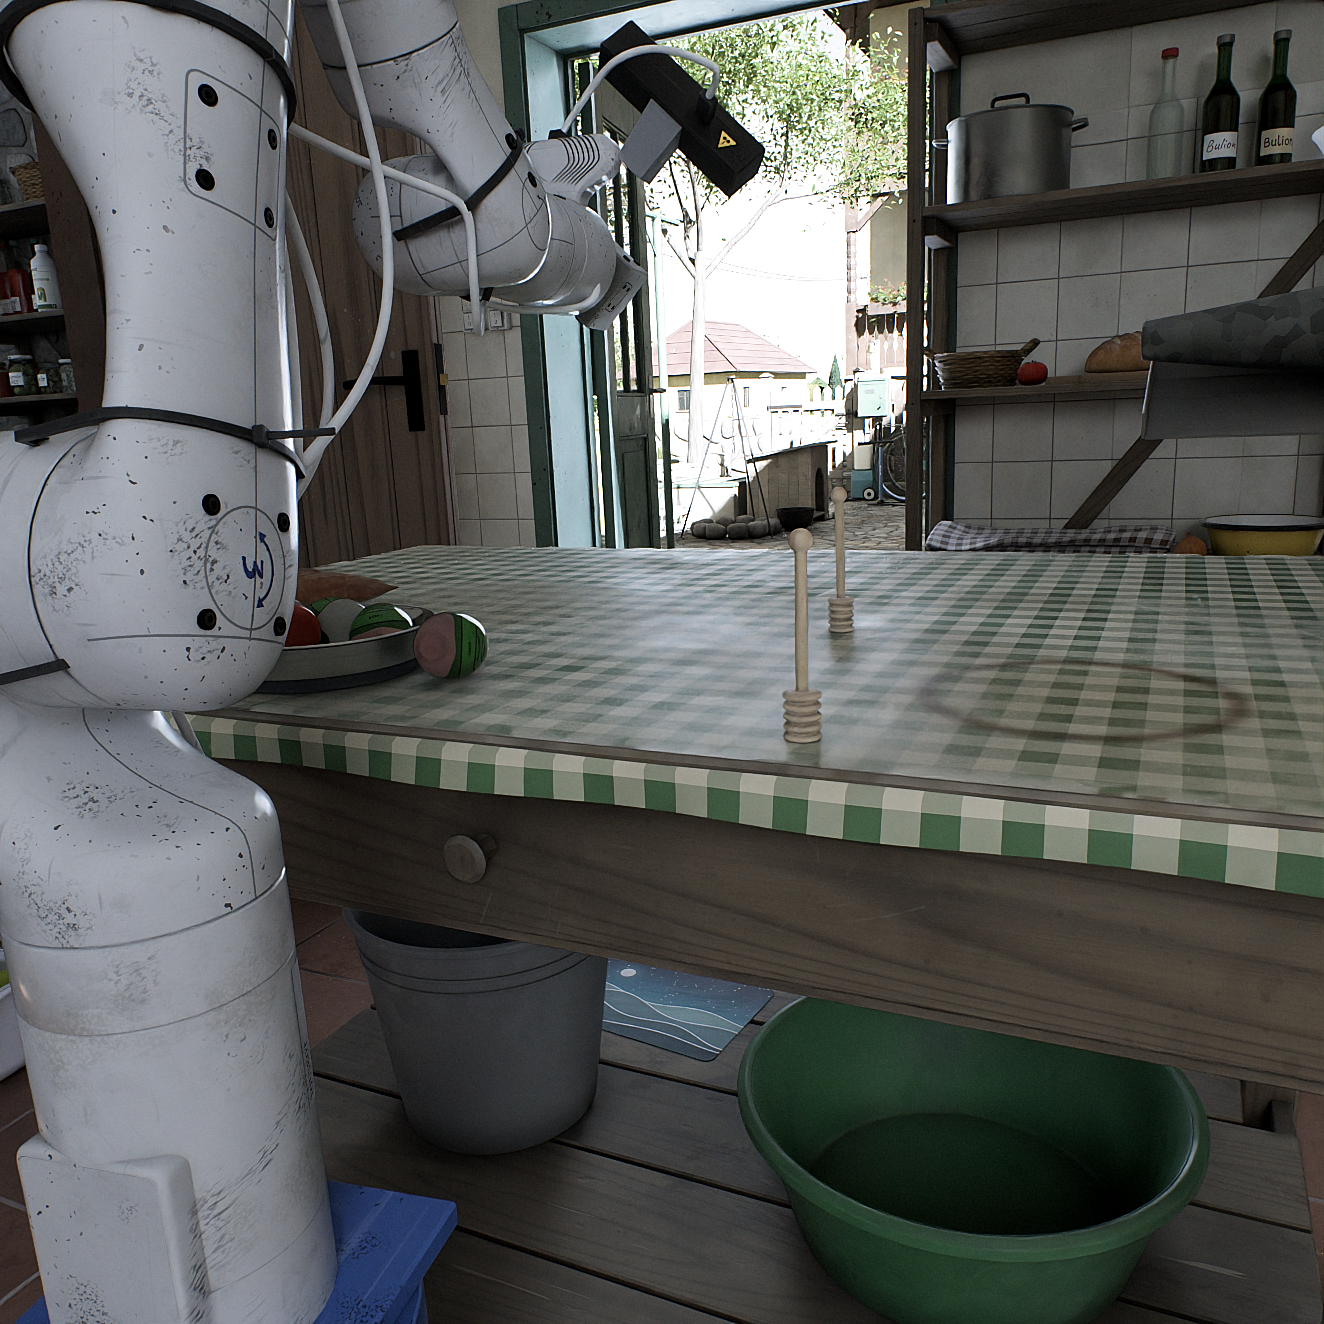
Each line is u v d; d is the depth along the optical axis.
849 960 0.602
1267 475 2.673
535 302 0.693
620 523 3.893
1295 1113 1.171
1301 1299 0.892
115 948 0.341
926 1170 1.056
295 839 0.767
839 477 11.348
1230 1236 0.962
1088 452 2.833
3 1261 1.271
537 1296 0.931
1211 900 0.514
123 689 0.325
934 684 0.670
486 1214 1.030
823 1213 0.876
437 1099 1.096
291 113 0.378
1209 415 0.910
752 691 0.674
